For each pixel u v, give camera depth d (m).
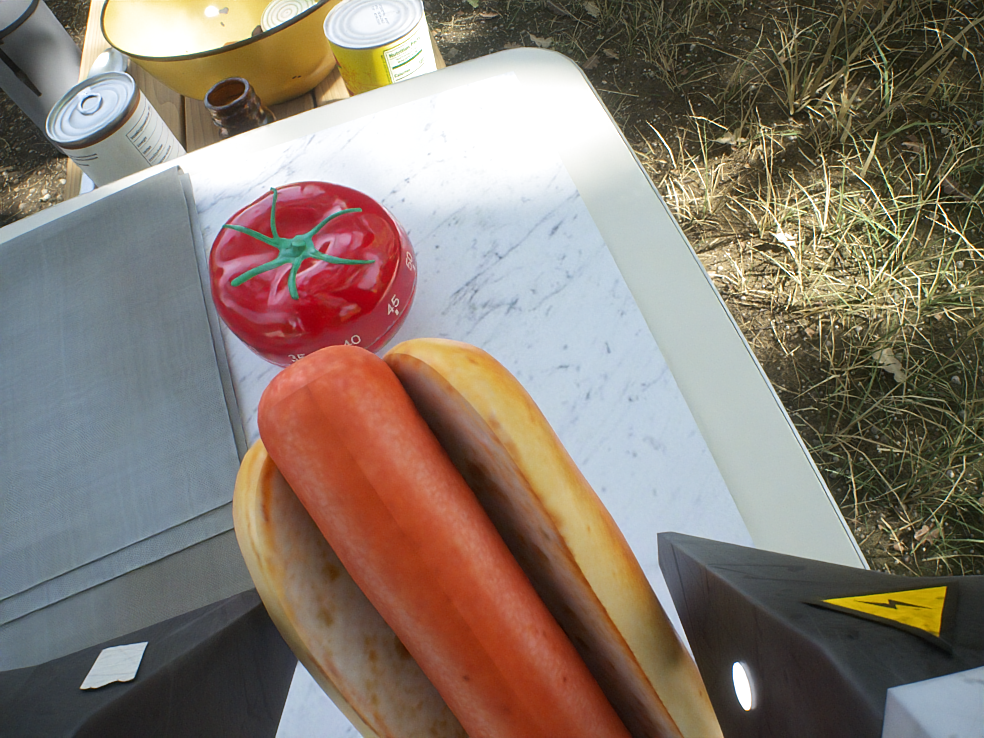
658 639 0.077
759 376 0.202
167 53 0.511
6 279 0.246
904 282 0.808
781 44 0.951
